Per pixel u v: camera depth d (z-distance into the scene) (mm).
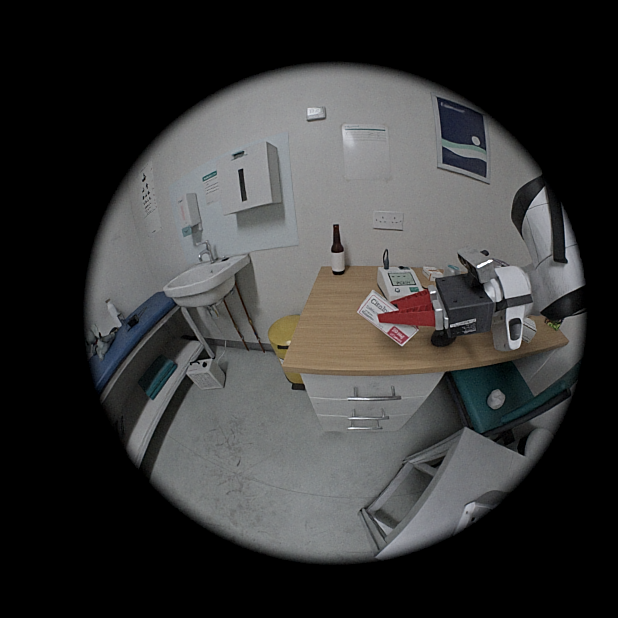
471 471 198
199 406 899
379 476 595
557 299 79
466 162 458
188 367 927
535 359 446
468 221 650
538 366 418
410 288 533
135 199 538
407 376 413
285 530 341
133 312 764
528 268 141
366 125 448
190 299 639
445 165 496
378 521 332
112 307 528
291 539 298
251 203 601
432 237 743
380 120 422
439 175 545
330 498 512
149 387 660
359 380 434
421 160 519
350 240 808
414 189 615
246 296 1062
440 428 754
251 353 1364
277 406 972
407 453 676
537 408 164
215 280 628
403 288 537
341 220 751
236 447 710
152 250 842
